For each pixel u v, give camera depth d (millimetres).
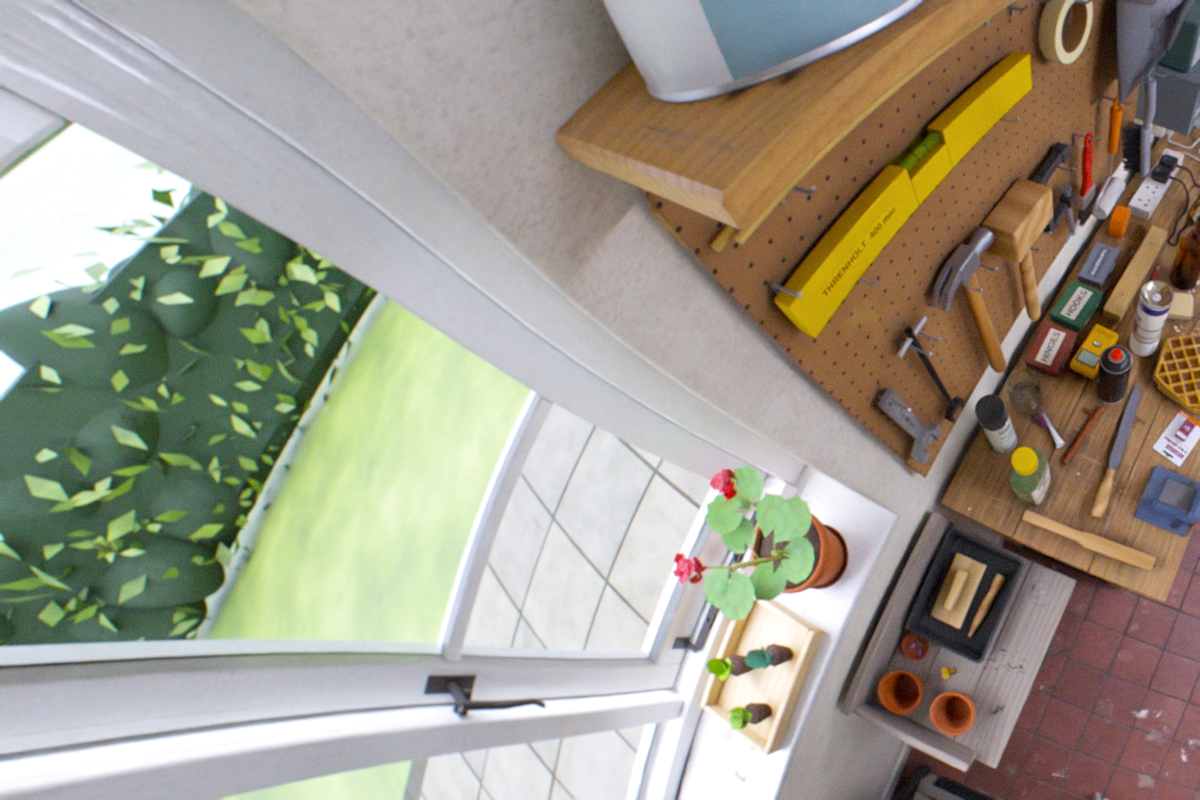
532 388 253
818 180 340
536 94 103
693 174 124
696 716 541
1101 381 1018
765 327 351
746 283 311
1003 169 645
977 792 1405
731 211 129
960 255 604
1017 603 1008
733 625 597
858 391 535
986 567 1023
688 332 292
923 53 179
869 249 407
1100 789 1505
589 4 104
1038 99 635
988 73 475
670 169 124
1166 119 1143
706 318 306
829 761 801
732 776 525
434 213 105
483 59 65
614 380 340
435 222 108
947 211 561
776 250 329
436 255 123
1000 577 997
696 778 502
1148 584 972
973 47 439
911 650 928
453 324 152
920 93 405
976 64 461
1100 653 1702
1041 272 1000
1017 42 508
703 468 540
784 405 444
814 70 150
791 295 342
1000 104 498
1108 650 1710
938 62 403
